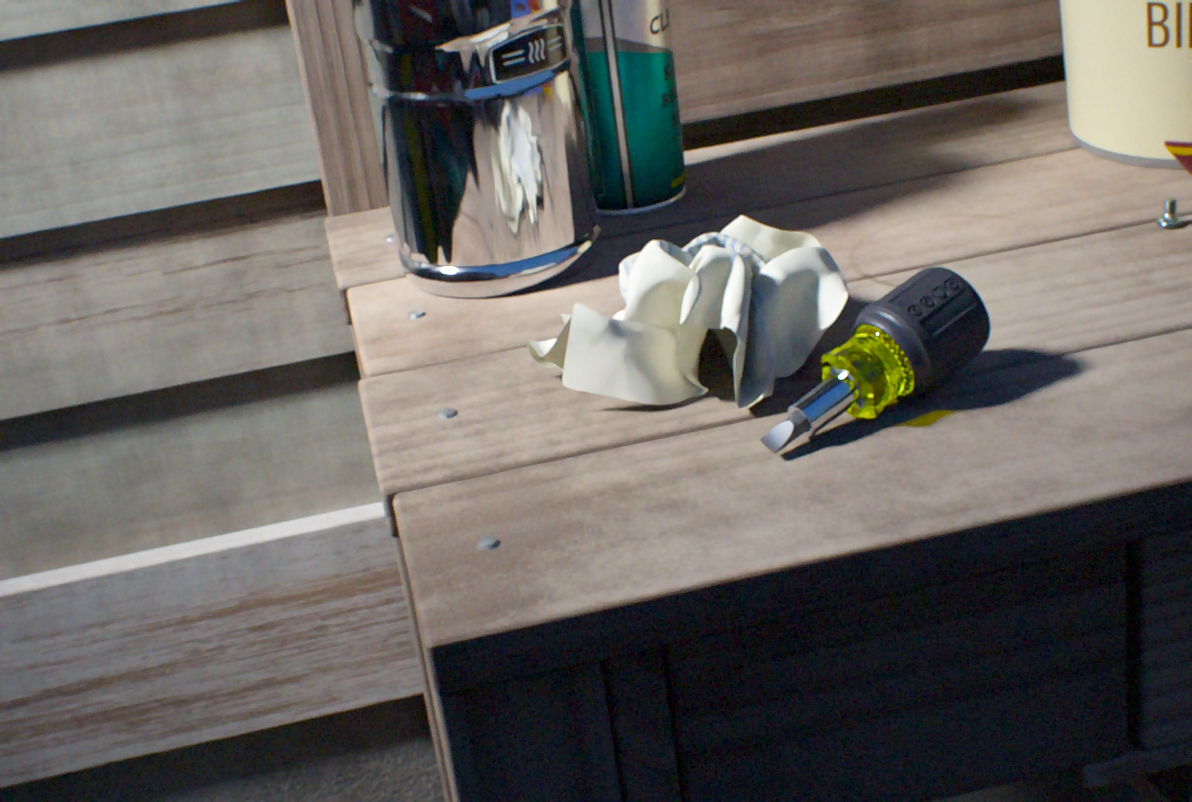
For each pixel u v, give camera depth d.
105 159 1.083
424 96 0.832
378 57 0.841
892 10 1.076
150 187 1.093
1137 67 0.901
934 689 0.689
